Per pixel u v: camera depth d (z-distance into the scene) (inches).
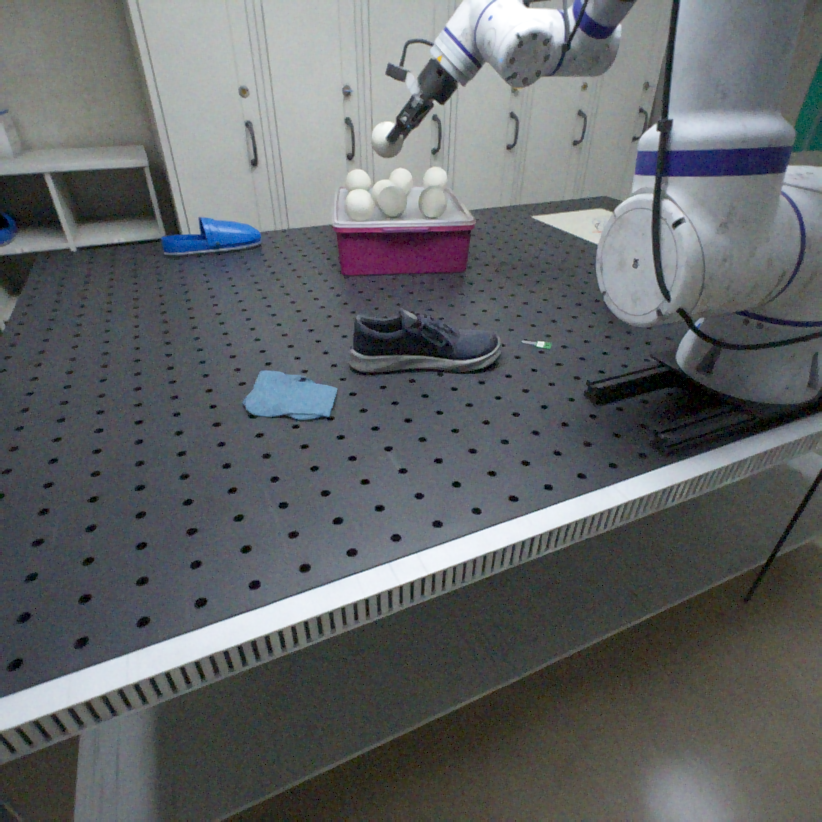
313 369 34.74
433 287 47.27
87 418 29.86
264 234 60.71
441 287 47.29
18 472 25.97
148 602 19.89
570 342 38.38
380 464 26.73
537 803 38.68
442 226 47.28
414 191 58.90
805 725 43.39
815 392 29.45
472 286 47.56
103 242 64.86
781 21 19.66
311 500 24.52
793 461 57.85
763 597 53.68
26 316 41.29
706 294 23.20
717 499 52.74
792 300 26.72
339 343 37.91
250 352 36.64
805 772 40.52
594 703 44.71
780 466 57.12
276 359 35.84
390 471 26.28
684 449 27.98
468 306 43.74
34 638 18.62
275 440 28.31
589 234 61.89
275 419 29.94
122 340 38.00
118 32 65.26
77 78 65.83
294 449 27.68
